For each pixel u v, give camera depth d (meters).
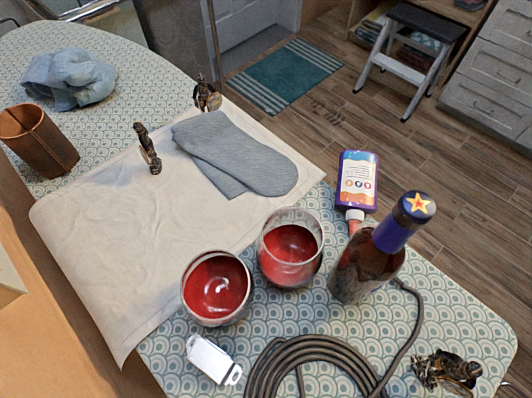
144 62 0.676
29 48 0.704
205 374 0.347
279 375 0.357
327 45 2.218
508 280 1.323
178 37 1.183
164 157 0.535
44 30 0.742
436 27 1.504
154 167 0.512
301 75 2.033
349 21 2.125
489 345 0.380
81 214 0.475
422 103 1.900
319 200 0.490
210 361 0.353
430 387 0.355
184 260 0.437
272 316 0.398
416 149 1.707
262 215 0.474
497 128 1.626
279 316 0.398
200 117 0.528
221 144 0.533
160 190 0.499
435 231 1.446
